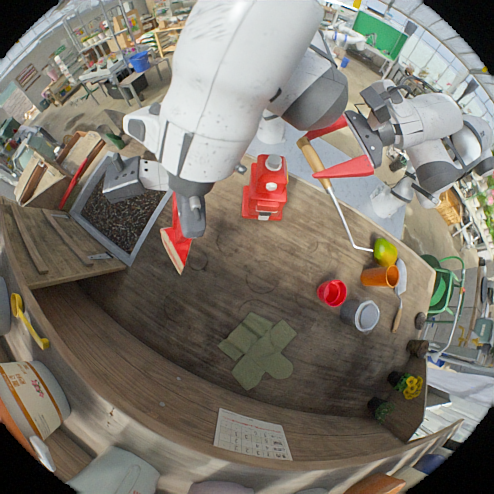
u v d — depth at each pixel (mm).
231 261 562
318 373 478
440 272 651
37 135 863
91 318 417
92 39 725
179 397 333
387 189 708
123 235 628
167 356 490
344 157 866
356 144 1651
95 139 860
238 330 513
